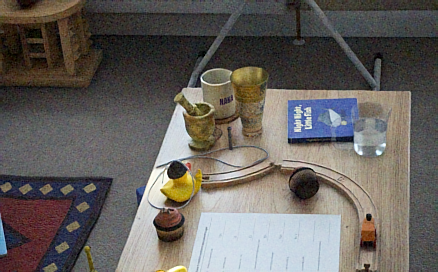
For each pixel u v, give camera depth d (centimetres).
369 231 205.1
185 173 224.1
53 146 332.8
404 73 355.5
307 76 358.6
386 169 231.6
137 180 313.6
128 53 382.2
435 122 328.6
